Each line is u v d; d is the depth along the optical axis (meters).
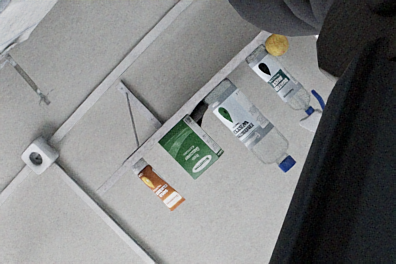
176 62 2.317
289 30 0.076
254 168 2.411
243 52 2.002
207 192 2.478
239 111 2.113
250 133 2.125
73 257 2.691
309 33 0.076
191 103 2.090
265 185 2.428
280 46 2.013
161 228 2.568
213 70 2.305
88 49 2.355
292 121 2.323
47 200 2.615
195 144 2.189
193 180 2.471
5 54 2.106
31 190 2.612
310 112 2.084
